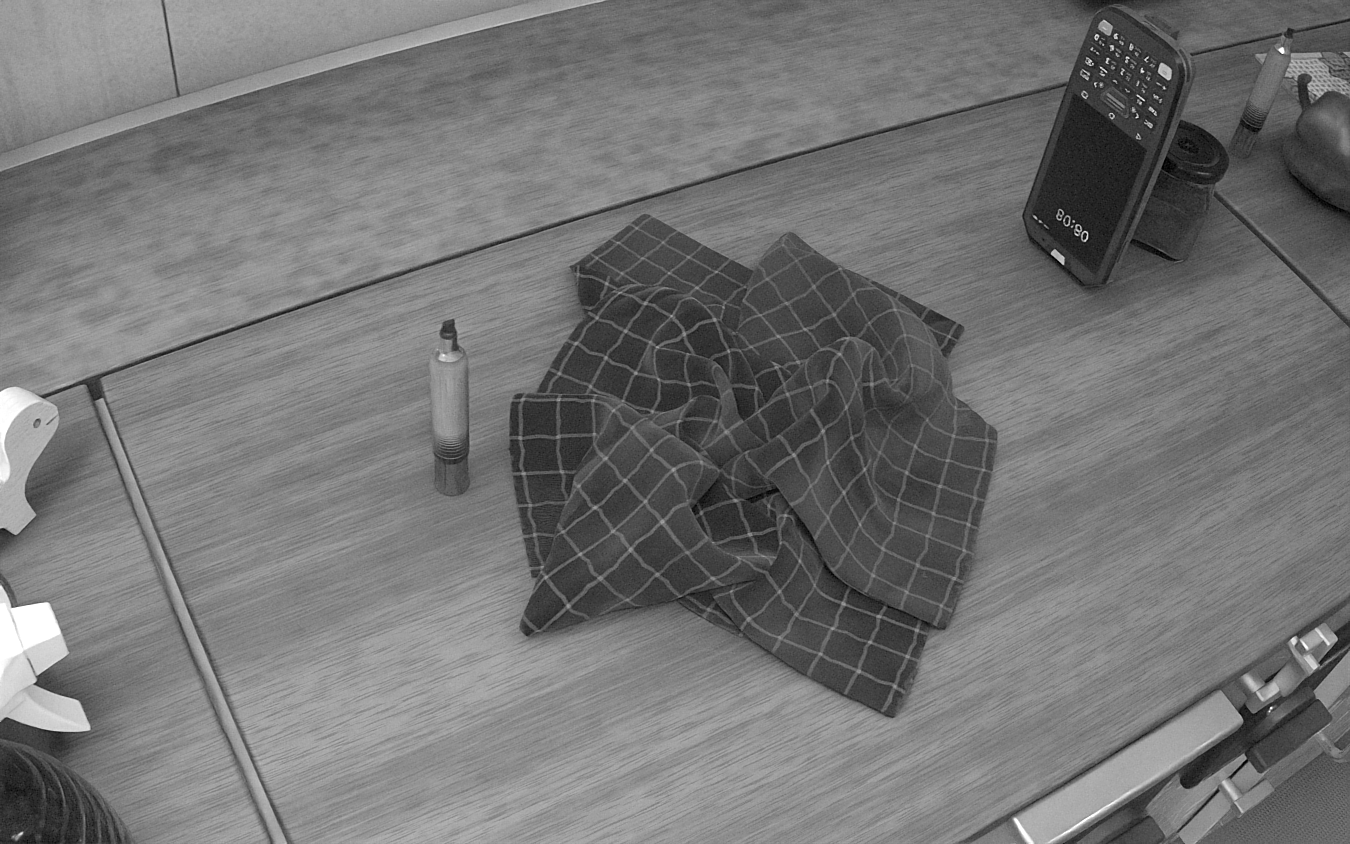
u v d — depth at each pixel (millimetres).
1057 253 745
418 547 623
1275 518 642
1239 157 831
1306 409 689
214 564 616
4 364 690
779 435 596
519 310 716
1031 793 550
